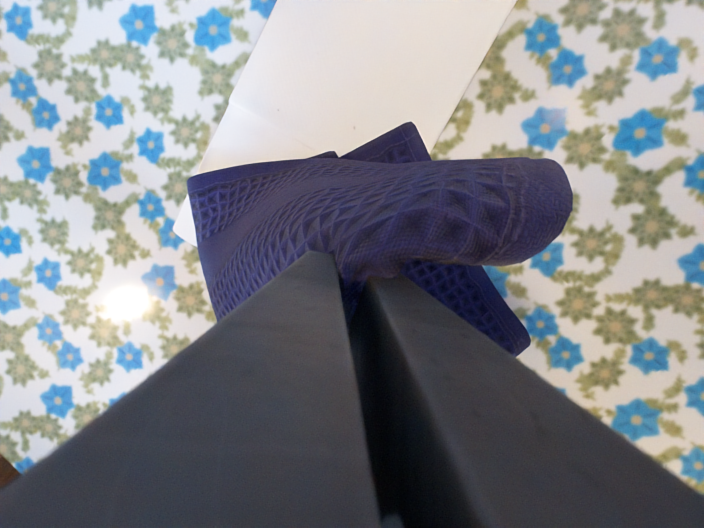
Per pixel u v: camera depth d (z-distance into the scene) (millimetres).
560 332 174
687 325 168
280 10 171
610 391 173
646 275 168
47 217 201
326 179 122
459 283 174
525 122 170
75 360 205
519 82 169
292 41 170
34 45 195
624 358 172
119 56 190
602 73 165
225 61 184
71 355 205
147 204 194
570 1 165
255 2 180
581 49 165
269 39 172
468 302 171
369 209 63
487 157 173
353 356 60
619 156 166
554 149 169
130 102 191
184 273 194
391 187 74
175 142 190
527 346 163
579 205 169
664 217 166
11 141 200
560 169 66
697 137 162
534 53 167
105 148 195
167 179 192
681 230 165
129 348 201
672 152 164
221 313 154
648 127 164
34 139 199
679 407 170
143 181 193
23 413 211
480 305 170
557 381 176
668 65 162
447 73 167
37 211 201
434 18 166
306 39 170
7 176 202
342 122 173
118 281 199
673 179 164
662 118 163
